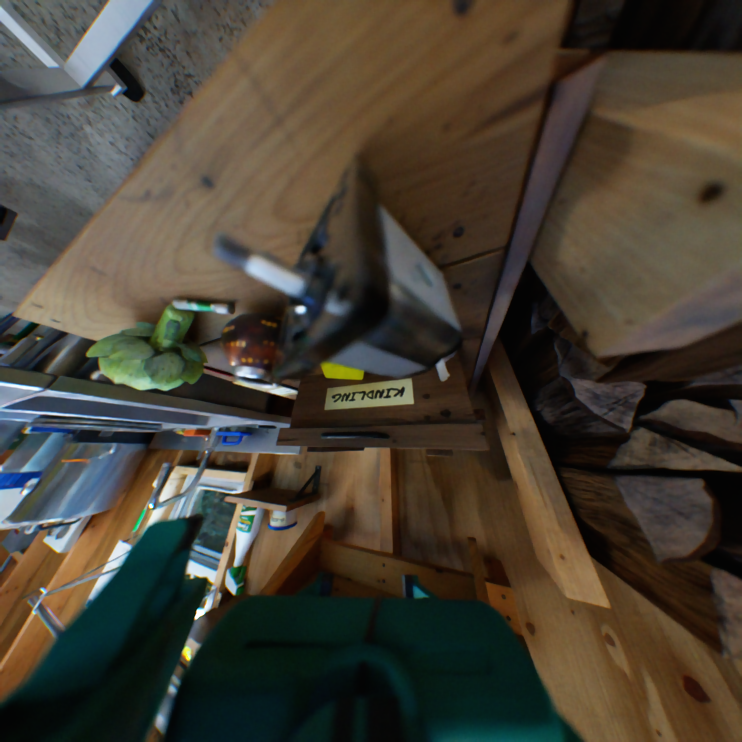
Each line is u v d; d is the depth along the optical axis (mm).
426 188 106
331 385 358
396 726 64
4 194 680
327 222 108
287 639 109
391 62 71
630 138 76
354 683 86
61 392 283
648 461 179
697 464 170
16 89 309
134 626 72
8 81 303
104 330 246
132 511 1079
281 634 112
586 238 103
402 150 92
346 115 83
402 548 538
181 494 664
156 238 134
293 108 81
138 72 452
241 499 630
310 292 81
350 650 93
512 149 92
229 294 183
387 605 133
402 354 107
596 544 232
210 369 359
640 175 75
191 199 112
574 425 235
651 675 328
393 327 89
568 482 239
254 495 667
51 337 746
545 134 96
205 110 82
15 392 286
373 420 290
